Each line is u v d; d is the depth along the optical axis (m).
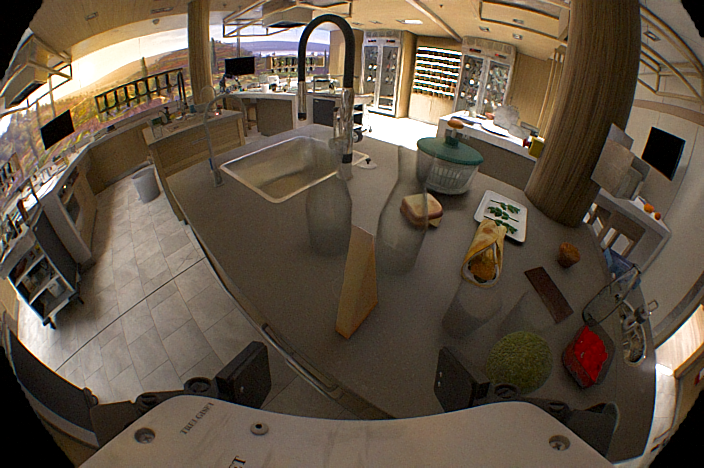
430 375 0.272
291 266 0.436
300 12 2.496
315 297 0.382
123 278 1.125
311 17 2.695
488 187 0.786
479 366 0.276
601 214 1.280
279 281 0.402
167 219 1.798
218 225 0.515
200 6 1.437
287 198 0.632
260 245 0.474
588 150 0.461
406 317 0.359
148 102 2.613
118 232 1.518
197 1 1.364
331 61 5.868
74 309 0.674
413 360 0.294
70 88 0.998
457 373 0.072
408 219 0.565
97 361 0.520
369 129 4.264
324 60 5.766
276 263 0.438
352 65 0.531
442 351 0.091
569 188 0.560
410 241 0.519
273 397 0.805
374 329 0.339
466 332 0.331
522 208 0.661
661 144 0.707
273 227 0.527
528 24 1.710
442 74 4.607
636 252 1.054
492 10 1.747
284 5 2.229
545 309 0.351
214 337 1.005
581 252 0.496
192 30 1.592
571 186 0.551
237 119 1.779
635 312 0.230
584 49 0.333
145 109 2.623
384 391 0.253
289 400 0.807
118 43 1.453
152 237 1.562
